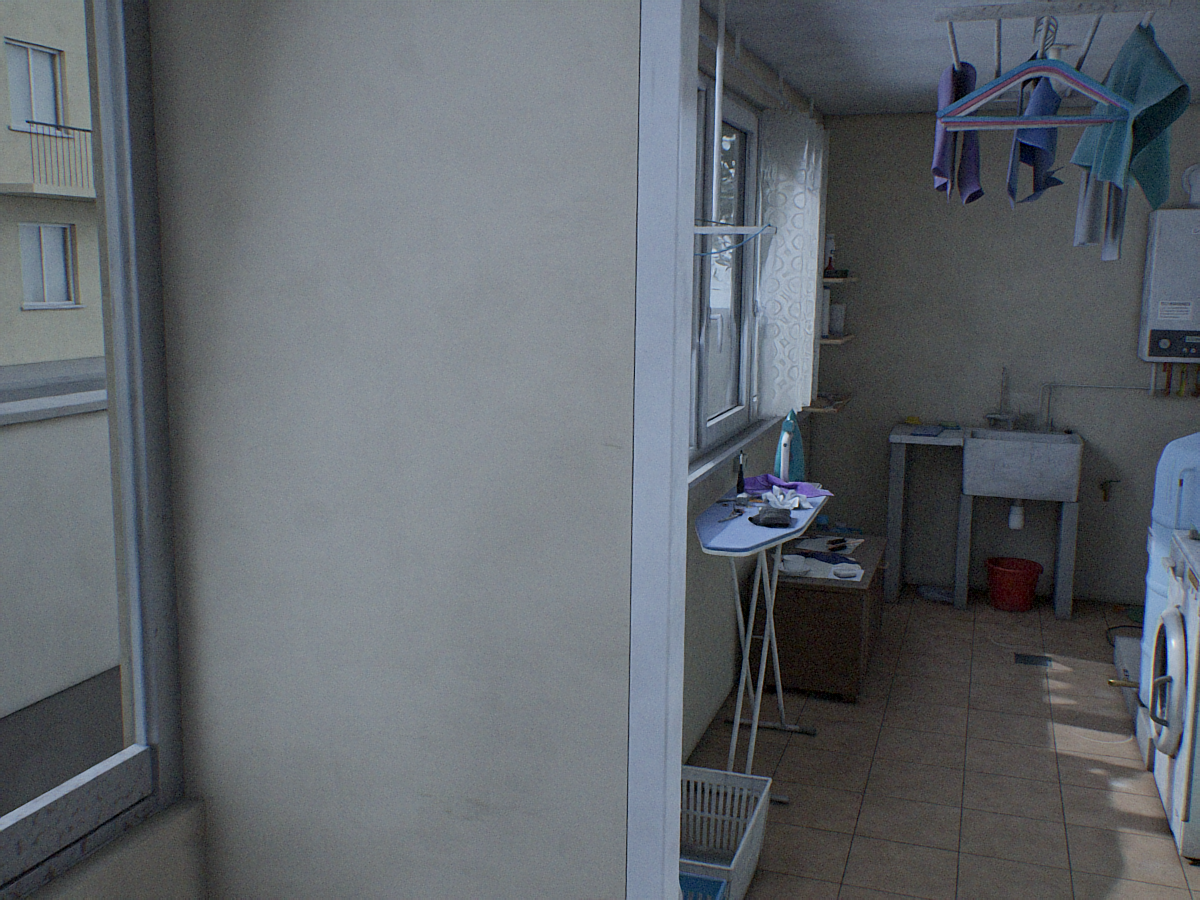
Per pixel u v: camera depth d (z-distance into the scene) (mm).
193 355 1420
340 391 1365
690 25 1212
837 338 5804
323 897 1474
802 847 3482
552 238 1259
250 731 1473
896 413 6288
